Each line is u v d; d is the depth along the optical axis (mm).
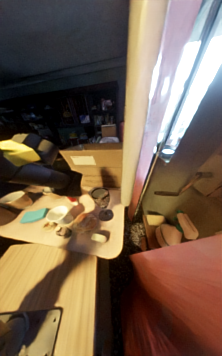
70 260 298
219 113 252
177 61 196
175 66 202
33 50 1282
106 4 862
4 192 1034
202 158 298
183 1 160
